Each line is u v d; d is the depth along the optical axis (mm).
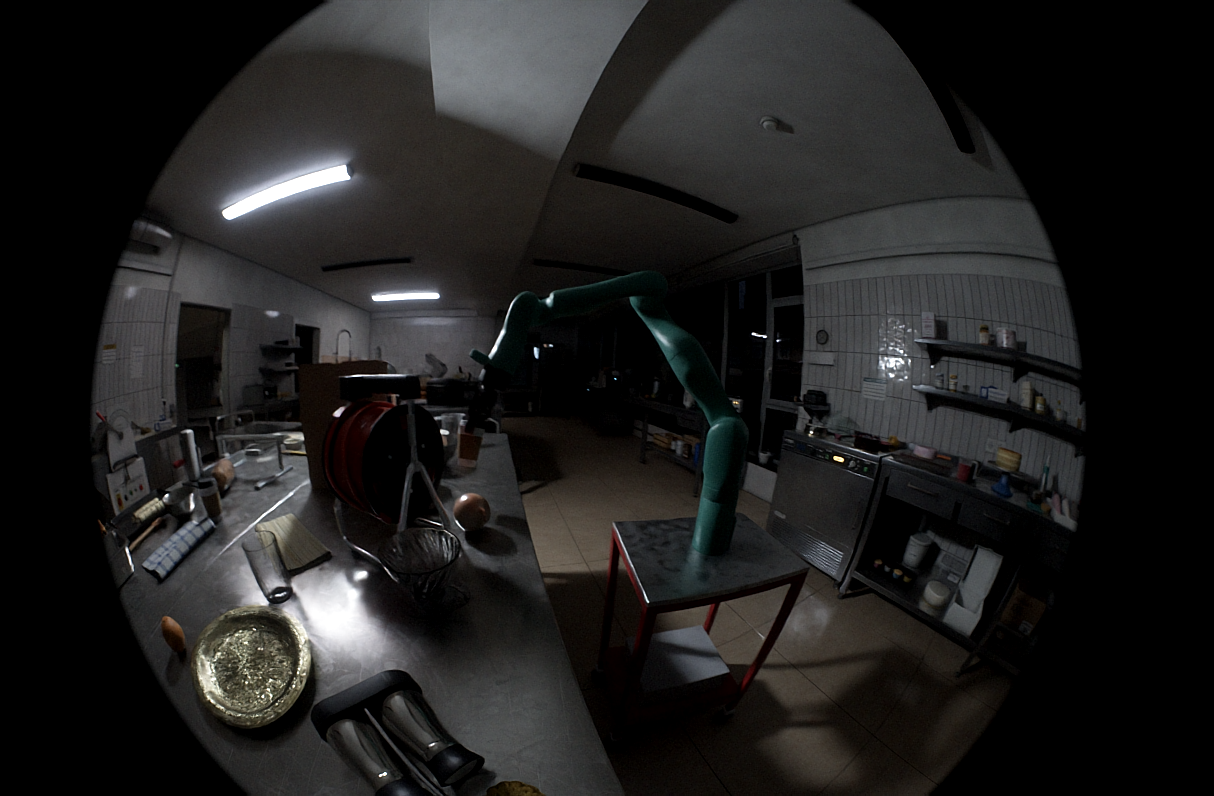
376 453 387
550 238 3148
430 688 225
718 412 700
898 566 1103
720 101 876
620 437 5716
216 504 326
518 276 4679
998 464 457
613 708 695
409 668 244
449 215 2381
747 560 643
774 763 461
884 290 1387
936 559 972
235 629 147
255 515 424
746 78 642
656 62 686
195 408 1754
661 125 1196
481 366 7752
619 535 779
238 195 702
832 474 1450
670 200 2040
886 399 1513
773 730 610
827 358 2021
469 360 7687
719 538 665
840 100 482
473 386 3024
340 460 386
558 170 1787
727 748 591
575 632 1257
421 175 1611
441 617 342
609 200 2239
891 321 1388
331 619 269
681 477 3589
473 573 454
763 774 431
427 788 105
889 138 504
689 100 930
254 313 2177
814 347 2144
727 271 3245
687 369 676
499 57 569
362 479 361
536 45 524
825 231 1769
